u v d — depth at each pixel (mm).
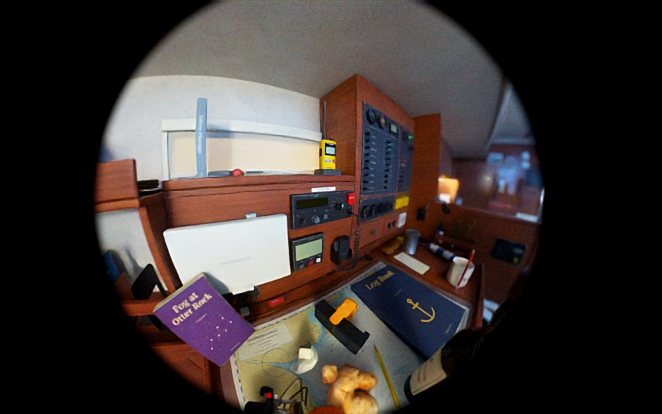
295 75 398
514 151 1060
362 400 91
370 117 438
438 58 226
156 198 156
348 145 460
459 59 195
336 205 388
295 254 348
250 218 258
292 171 524
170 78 241
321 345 220
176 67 219
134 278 226
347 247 441
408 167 691
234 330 188
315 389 129
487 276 386
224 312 189
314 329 260
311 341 229
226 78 352
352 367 154
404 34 188
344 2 134
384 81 404
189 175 329
